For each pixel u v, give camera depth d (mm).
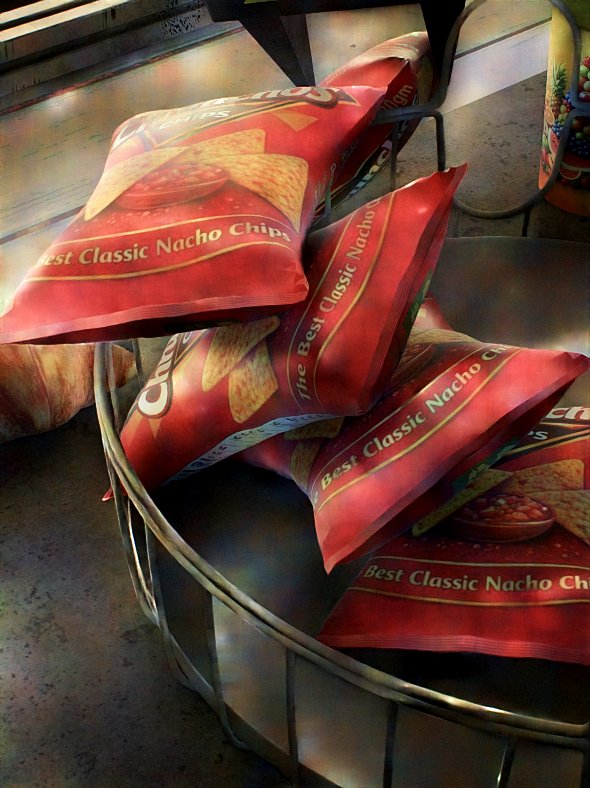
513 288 787
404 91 715
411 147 942
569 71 825
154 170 555
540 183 899
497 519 587
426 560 587
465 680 601
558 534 578
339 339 528
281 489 687
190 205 530
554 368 567
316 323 535
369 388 506
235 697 587
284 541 661
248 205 527
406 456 567
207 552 654
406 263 559
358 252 562
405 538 602
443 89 716
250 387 556
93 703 594
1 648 615
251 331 561
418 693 439
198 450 589
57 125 960
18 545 662
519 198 897
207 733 584
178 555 487
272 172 548
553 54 835
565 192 877
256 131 567
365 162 746
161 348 775
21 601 636
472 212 764
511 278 786
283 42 779
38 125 960
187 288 521
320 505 565
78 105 981
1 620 627
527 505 590
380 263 560
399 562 592
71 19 993
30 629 624
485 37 1070
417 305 576
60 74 1010
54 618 629
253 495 684
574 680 602
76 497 687
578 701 594
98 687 600
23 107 978
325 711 588
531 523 582
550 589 560
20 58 989
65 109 977
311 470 585
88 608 633
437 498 578
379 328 535
